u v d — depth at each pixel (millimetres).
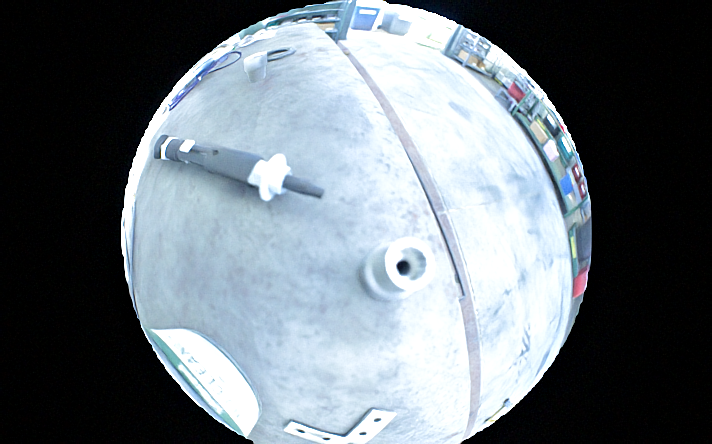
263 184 109
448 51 2268
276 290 118
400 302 126
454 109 1539
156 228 109
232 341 101
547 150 1559
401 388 107
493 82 2525
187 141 107
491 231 1164
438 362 116
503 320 993
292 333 111
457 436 81
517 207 1293
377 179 150
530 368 871
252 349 103
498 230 1179
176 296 100
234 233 123
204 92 167
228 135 146
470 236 1123
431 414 99
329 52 219
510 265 1118
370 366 111
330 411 95
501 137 1582
